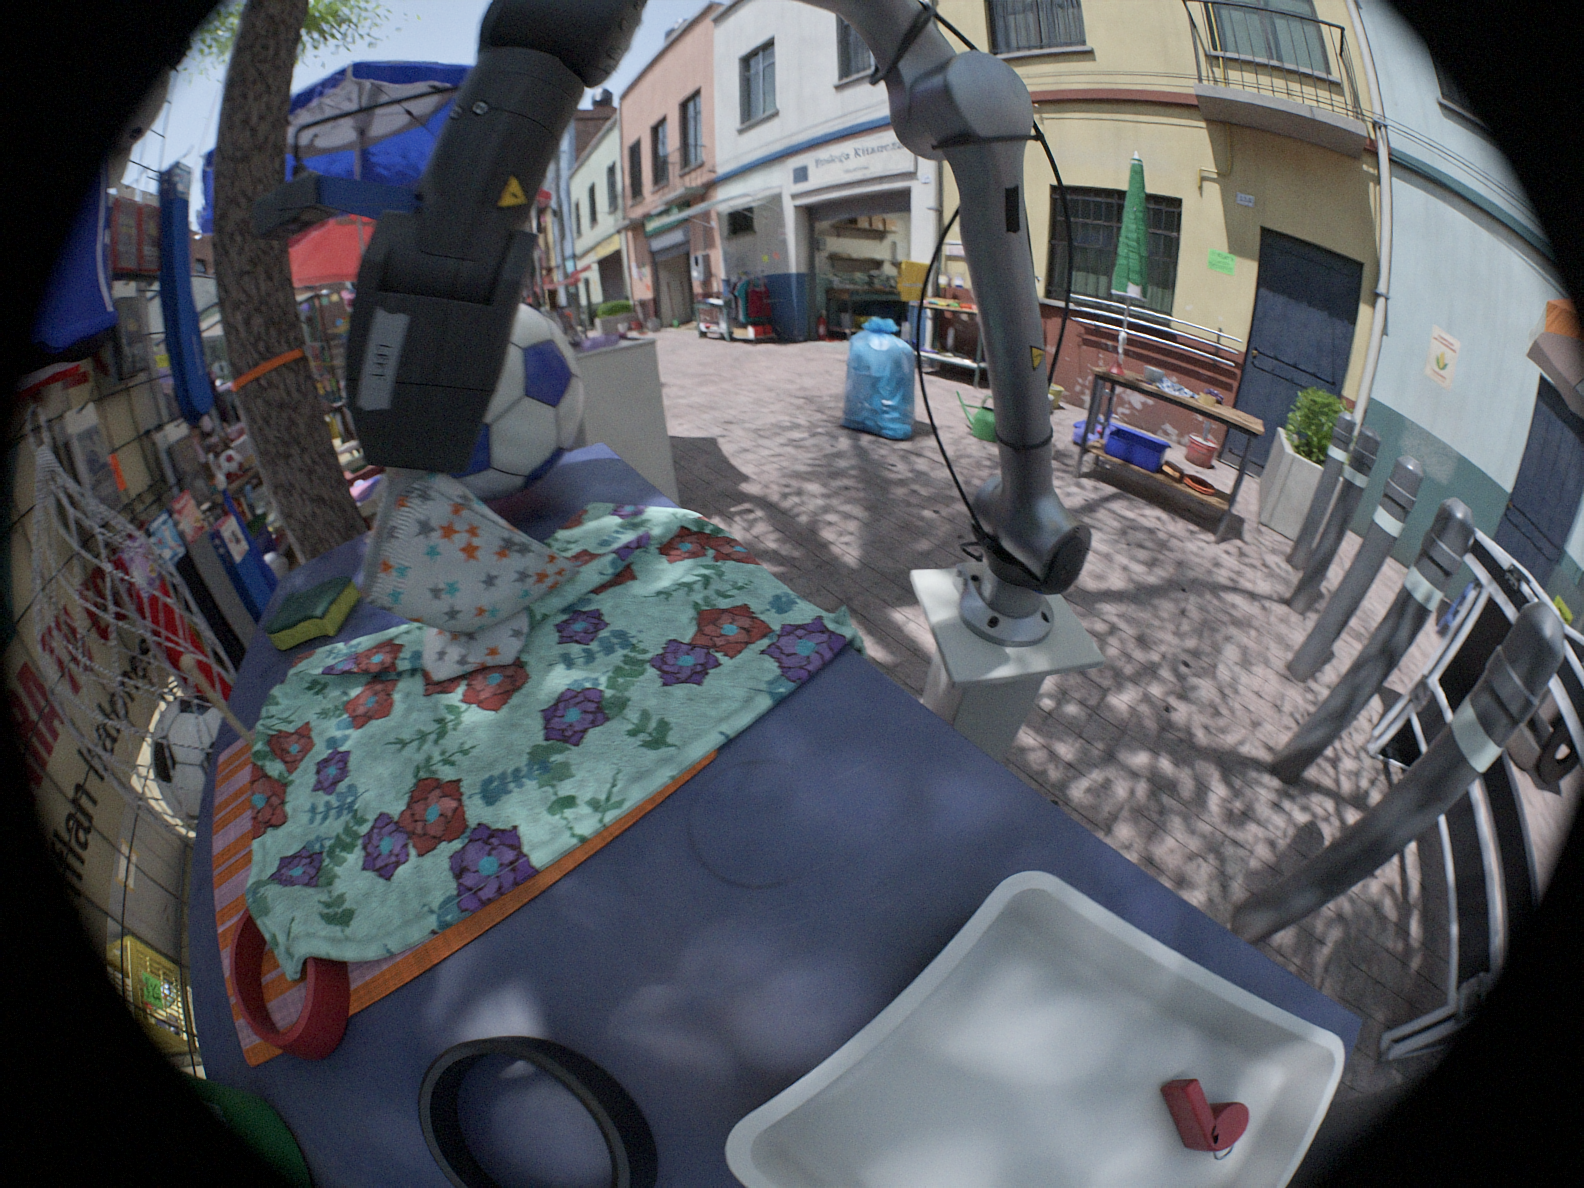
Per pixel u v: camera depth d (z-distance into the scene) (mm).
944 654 412
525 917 135
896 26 136
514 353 325
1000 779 197
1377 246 875
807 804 193
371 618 295
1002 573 403
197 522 316
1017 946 126
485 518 215
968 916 143
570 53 101
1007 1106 70
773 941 140
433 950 108
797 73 4106
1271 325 2048
